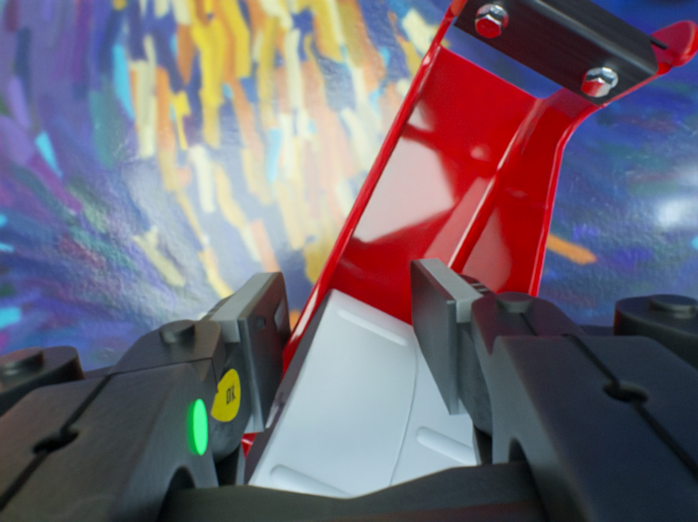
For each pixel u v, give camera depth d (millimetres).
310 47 165
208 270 174
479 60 169
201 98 166
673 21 171
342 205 173
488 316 51
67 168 166
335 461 70
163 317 175
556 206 177
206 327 56
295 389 73
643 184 178
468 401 59
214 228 172
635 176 178
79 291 172
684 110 175
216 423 53
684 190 179
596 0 168
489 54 169
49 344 174
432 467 74
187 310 175
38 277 171
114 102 164
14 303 172
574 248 180
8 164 165
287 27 164
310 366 75
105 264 172
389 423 75
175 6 161
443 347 66
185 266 173
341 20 165
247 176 170
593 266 181
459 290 66
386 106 169
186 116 166
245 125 168
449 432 78
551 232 179
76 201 168
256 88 166
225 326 61
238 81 166
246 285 82
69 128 165
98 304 173
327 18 164
